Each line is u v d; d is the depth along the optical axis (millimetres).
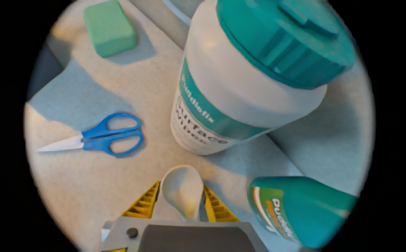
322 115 164
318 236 112
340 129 156
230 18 55
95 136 179
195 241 50
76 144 171
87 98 196
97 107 196
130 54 233
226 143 127
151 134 203
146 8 261
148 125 206
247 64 61
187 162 203
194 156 208
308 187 129
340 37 58
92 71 209
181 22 227
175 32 253
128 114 197
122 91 212
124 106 206
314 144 197
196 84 83
